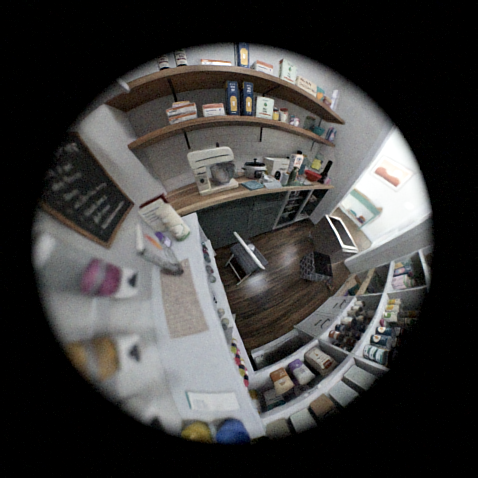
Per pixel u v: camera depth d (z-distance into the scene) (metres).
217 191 0.695
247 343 0.740
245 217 0.992
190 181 0.899
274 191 0.737
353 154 0.425
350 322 0.324
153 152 0.485
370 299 0.322
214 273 0.819
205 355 0.219
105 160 0.148
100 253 0.162
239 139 0.649
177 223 0.426
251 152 0.800
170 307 0.323
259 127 0.558
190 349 0.230
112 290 0.128
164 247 0.390
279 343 0.648
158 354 0.195
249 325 0.860
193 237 0.532
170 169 0.693
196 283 0.388
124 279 0.171
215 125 0.451
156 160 0.557
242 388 0.133
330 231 0.904
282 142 0.719
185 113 0.271
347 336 0.302
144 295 0.309
